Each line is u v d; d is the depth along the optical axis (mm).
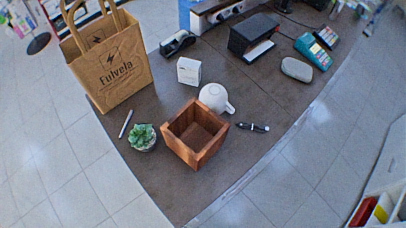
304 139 1655
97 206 1386
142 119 698
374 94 1900
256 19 774
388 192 1010
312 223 1303
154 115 705
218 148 646
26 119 1738
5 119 1731
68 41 522
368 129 1682
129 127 684
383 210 962
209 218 1371
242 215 1375
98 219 1336
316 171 1512
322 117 1757
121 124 689
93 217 1340
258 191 1460
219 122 553
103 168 1538
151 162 628
